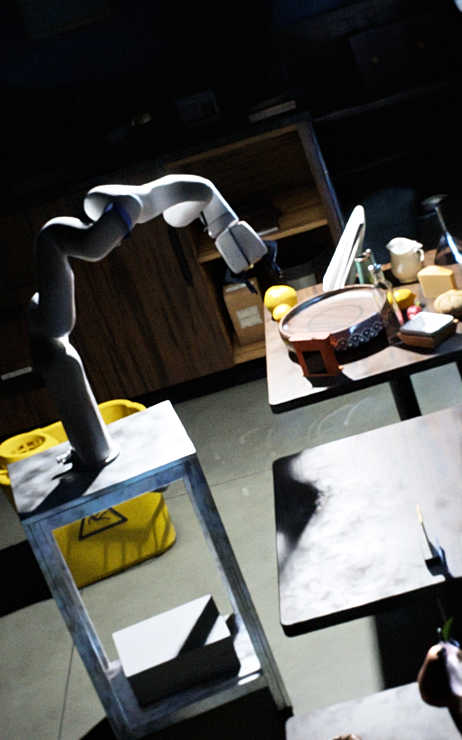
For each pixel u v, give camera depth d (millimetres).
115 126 5940
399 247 4378
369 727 2666
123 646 4124
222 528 3847
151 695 4023
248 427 5662
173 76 7568
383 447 3552
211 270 6055
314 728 2713
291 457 3651
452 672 2372
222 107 5842
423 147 7390
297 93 5739
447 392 5409
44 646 4753
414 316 4095
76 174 5686
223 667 4043
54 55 7525
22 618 4948
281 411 3946
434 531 3165
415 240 6777
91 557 4969
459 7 6478
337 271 4410
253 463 5400
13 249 5718
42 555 3773
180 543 5062
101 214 3734
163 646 4063
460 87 7593
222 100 5997
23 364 5898
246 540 4945
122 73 7563
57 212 5663
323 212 5791
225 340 5866
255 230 5779
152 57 7533
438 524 3184
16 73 7559
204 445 5646
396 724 2650
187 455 3764
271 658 3998
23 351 5878
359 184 7680
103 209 3723
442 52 7335
